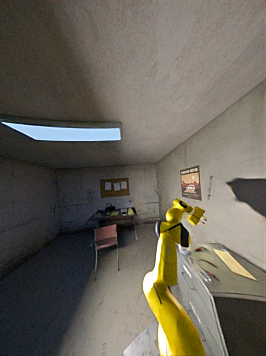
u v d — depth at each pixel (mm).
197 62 642
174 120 1079
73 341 1074
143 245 2129
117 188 3067
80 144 1462
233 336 720
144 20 492
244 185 928
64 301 1351
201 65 659
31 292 1554
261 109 849
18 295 1568
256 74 802
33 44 552
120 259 1807
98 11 471
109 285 1416
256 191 869
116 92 724
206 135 1245
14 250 1991
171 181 2183
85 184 3030
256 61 727
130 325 1088
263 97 848
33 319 1284
